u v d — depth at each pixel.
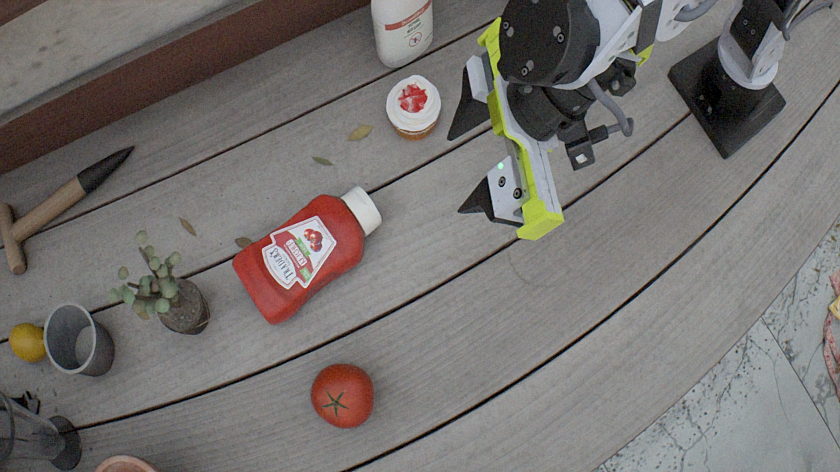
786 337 1.100
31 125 0.623
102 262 0.572
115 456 0.356
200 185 0.644
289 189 0.640
